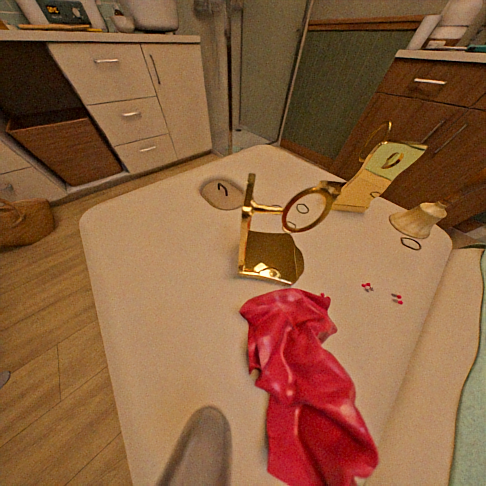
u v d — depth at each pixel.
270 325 0.180
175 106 1.249
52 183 1.084
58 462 0.493
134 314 0.219
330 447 0.123
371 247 0.297
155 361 0.188
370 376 0.183
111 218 0.334
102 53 0.867
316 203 0.375
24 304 0.779
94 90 0.934
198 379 0.179
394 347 0.201
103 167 1.262
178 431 0.155
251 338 0.180
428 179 0.926
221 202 0.389
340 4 1.025
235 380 0.179
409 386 0.189
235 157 0.514
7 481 0.471
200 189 0.439
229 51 0.994
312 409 0.155
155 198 0.377
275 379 0.156
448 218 0.944
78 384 0.604
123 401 0.169
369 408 0.168
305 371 0.155
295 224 0.327
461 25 0.679
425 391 0.179
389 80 0.850
